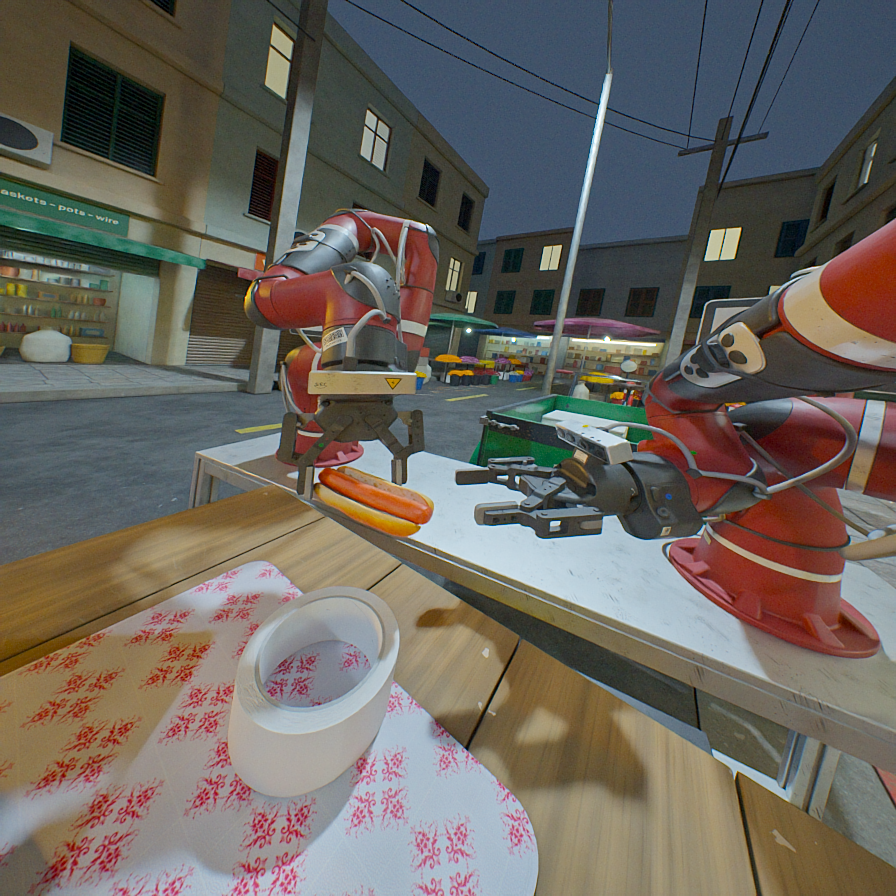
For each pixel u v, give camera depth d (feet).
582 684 0.783
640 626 1.182
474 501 2.036
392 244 2.186
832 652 1.135
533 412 5.812
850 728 0.945
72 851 0.463
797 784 1.732
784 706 1.006
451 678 0.767
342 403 1.043
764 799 0.602
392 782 0.569
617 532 1.831
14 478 4.920
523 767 0.614
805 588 1.247
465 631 0.899
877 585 1.575
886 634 1.262
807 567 1.248
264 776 0.537
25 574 0.943
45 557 1.015
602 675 2.730
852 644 1.166
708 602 1.341
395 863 0.481
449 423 11.405
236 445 2.596
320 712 0.565
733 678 1.062
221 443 7.253
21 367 12.304
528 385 29.643
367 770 0.582
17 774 0.534
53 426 7.271
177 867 0.458
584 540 1.715
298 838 0.496
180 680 0.698
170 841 0.481
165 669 0.717
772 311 0.617
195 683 0.695
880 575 4.638
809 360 0.579
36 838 0.471
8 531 3.752
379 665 0.657
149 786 0.535
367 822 0.519
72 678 0.681
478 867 0.485
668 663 1.135
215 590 0.945
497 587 1.402
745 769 1.896
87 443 6.513
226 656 0.759
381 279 1.184
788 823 0.572
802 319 0.556
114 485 5.005
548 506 0.963
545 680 0.784
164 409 9.566
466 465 2.661
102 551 1.065
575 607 1.261
